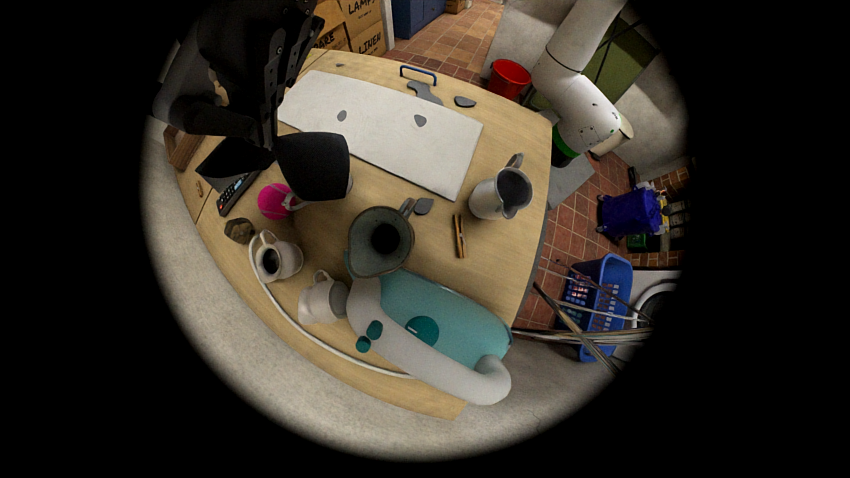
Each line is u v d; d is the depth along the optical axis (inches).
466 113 13.78
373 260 5.96
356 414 4.57
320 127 12.74
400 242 6.50
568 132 14.58
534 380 10.82
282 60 2.59
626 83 21.57
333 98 13.96
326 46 31.26
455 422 5.36
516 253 9.78
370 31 41.15
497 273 9.35
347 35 35.31
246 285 8.21
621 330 3.01
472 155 12.12
